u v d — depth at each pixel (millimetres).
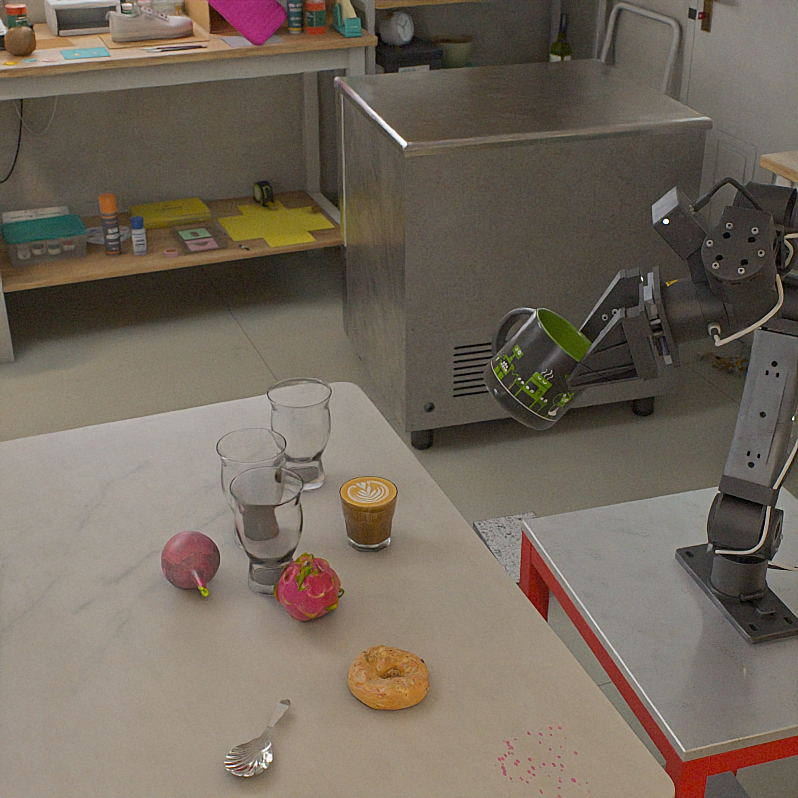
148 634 1486
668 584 1563
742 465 1451
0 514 1717
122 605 1536
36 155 4203
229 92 4350
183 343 3974
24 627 1498
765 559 1498
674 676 1410
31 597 1551
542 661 1440
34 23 4017
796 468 3283
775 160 2840
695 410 3568
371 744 1322
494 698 1385
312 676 1418
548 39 4709
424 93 3330
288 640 1475
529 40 4682
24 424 3507
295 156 4544
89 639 1478
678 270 3298
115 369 3812
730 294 1136
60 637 1481
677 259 3282
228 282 4419
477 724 1349
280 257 4630
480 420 3339
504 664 1436
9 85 3507
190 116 4337
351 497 1609
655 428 3475
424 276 3096
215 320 4130
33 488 1776
